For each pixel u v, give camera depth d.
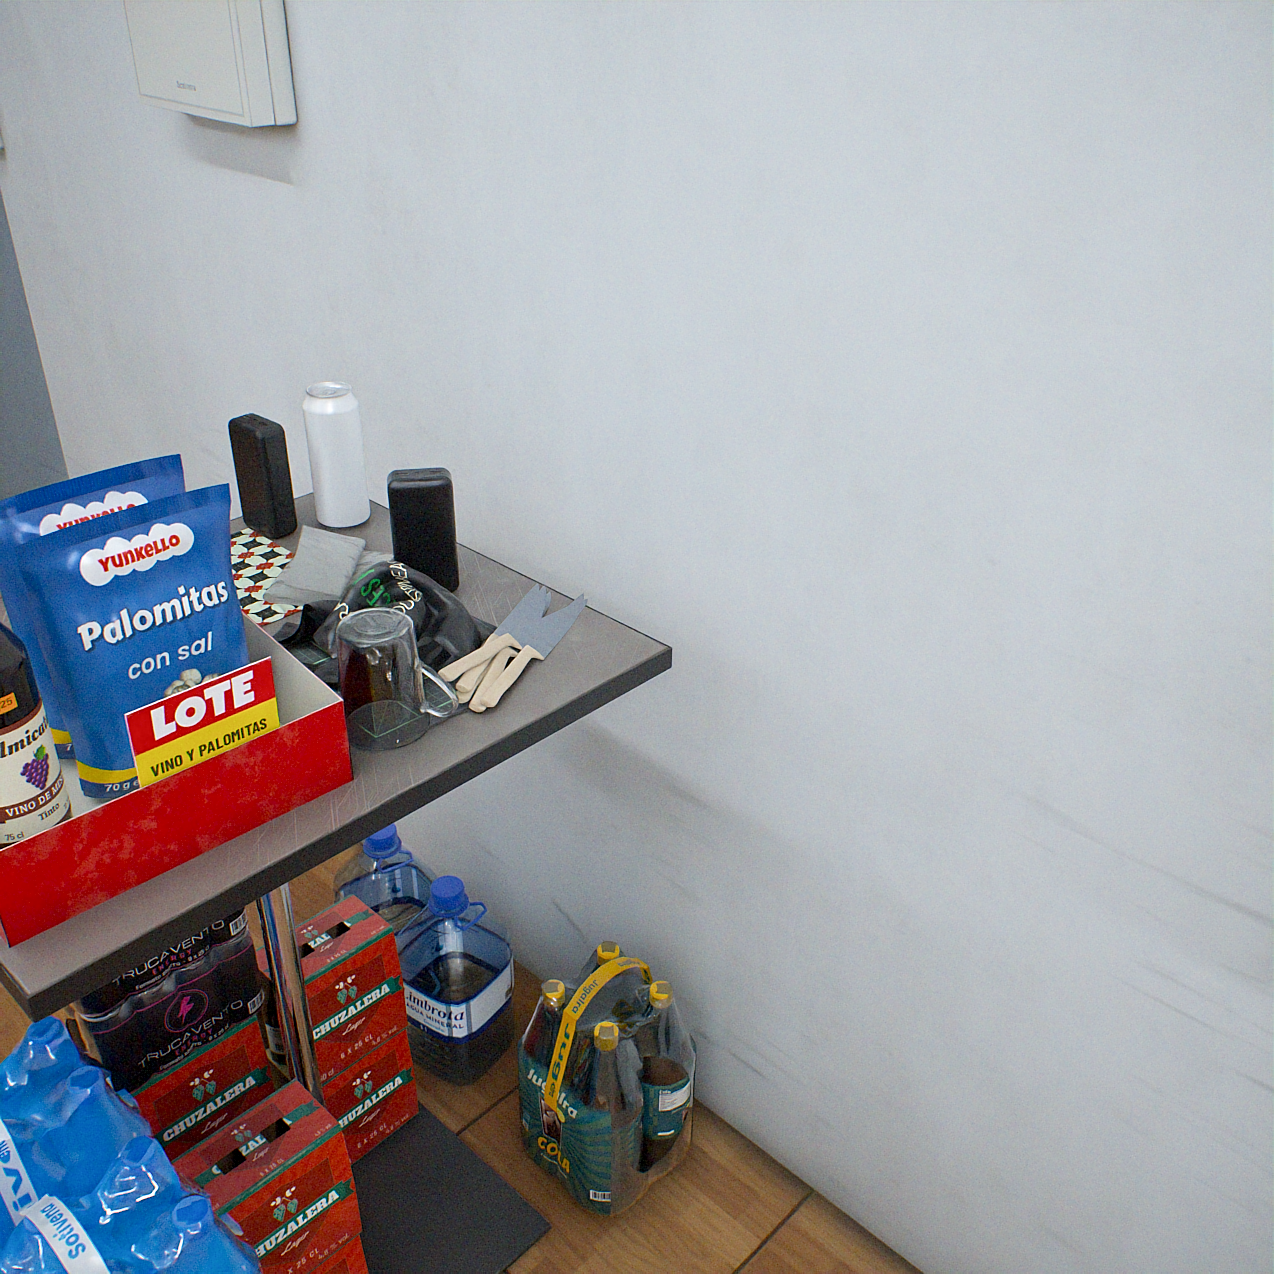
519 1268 1.711
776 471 1.364
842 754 1.453
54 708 1.063
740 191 1.260
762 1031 1.766
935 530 1.246
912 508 1.256
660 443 1.474
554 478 1.636
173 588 1.006
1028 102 1.026
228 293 2.049
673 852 1.757
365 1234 1.740
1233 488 1.025
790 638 1.442
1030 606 1.202
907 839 1.430
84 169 2.245
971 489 1.200
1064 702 1.215
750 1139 1.890
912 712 1.355
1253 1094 1.229
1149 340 1.029
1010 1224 1.550
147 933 0.934
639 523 1.552
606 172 1.376
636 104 1.312
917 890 1.449
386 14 1.532
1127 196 0.999
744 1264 1.723
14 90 2.325
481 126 1.488
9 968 0.901
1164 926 1.230
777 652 1.466
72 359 2.598
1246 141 0.925
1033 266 1.075
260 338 2.031
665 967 1.879
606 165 1.373
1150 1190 1.369
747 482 1.400
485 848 2.133
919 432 1.217
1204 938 1.203
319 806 1.066
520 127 1.443
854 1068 1.652
